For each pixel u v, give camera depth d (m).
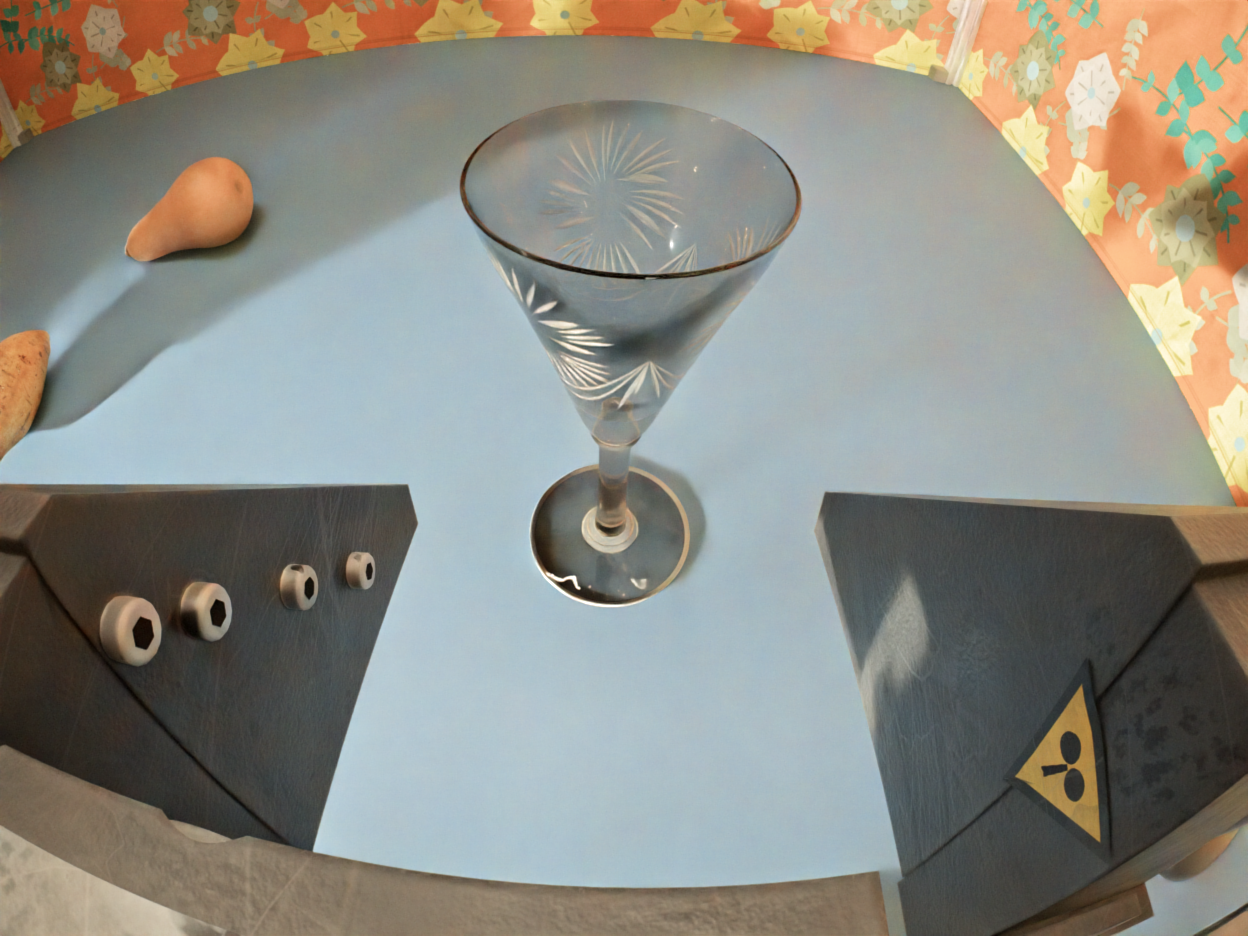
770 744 0.236
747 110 0.524
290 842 0.067
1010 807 0.051
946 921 0.057
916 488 0.305
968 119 0.578
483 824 0.214
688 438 0.316
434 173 0.443
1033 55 0.481
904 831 0.073
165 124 0.533
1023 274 0.418
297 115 0.513
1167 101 0.323
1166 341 0.379
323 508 0.086
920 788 0.071
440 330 0.350
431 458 0.303
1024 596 0.054
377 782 0.219
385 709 0.236
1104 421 0.340
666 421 0.321
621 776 0.227
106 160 0.498
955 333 0.372
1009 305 0.394
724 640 0.260
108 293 0.371
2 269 0.400
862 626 0.099
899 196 0.459
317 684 0.081
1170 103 0.321
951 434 0.326
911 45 0.614
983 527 0.063
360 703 0.236
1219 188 0.294
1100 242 0.446
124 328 0.350
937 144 0.527
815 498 0.300
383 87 0.541
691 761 0.231
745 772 0.229
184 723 0.050
